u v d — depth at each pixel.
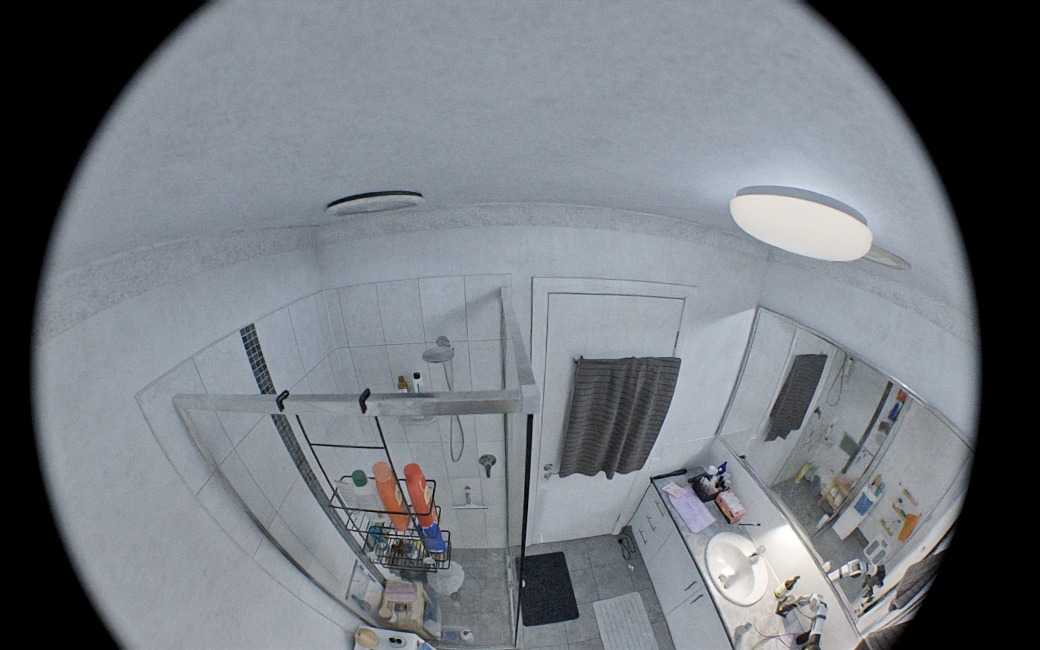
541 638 1.389
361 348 1.271
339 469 1.206
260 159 0.187
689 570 1.222
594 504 1.917
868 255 0.285
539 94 0.171
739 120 0.130
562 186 0.619
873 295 0.488
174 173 0.106
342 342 1.250
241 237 0.544
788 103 0.072
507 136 0.283
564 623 1.481
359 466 1.426
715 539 1.236
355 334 1.237
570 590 1.720
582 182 0.552
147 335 0.295
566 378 1.412
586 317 1.272
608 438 1.499
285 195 0.369
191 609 0.234
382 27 0.068
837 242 0.197
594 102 0.176
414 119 0.209
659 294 1.219
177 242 0.306
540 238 1.105
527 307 1.240
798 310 0.965
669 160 0.300
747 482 1.326
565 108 0.196
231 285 0.579
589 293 1.247
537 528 2.015
